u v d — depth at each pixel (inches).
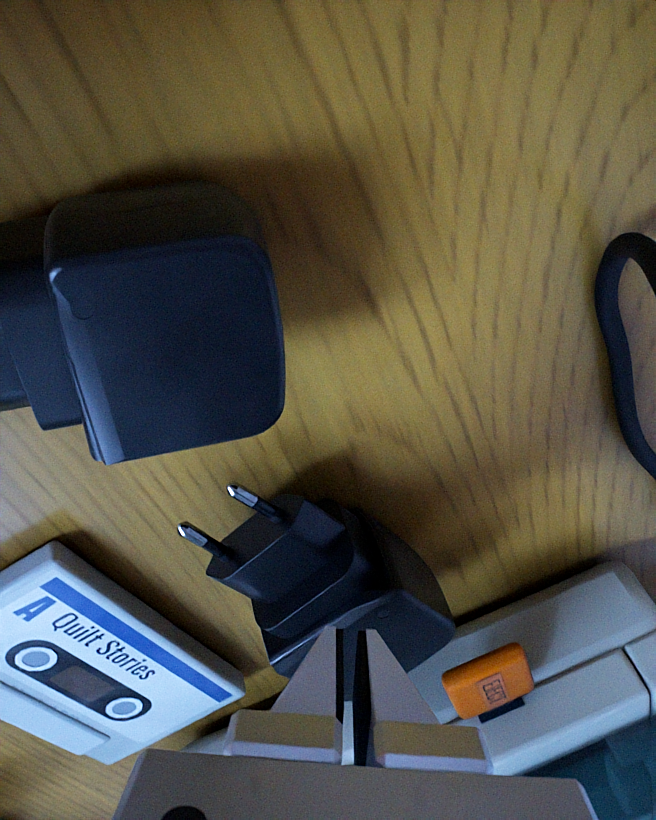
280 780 4.09
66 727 9.33
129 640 8.58
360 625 7.66
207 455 7.64
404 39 5.49
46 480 7.31
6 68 4.93
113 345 4.83
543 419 8.59
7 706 8.74
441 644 8.31
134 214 4.82
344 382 7.48
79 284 4.50
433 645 8.28
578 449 9.11
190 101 5.40
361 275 6.72
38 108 5.16
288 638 7.93
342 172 6.05
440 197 6.42
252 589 7.68
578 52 5.88
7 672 8.40
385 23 5.38
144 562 8.42
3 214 5.57
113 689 9.12
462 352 7.62
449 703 9.75
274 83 5.47
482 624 10.41
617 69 6.05
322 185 6.08
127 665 8.88
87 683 8.91
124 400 5.13
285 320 6.82
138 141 5.49
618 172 6.71
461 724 9.50
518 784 4.17
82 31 4.91
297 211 6.17
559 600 10.23
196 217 4.75
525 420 8.53
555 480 9.38
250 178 5.89
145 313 4.74
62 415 5.37
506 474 9.06
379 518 8.99
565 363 8.10
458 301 7.19
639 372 8.50
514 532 9.88
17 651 8.21
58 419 5.39
